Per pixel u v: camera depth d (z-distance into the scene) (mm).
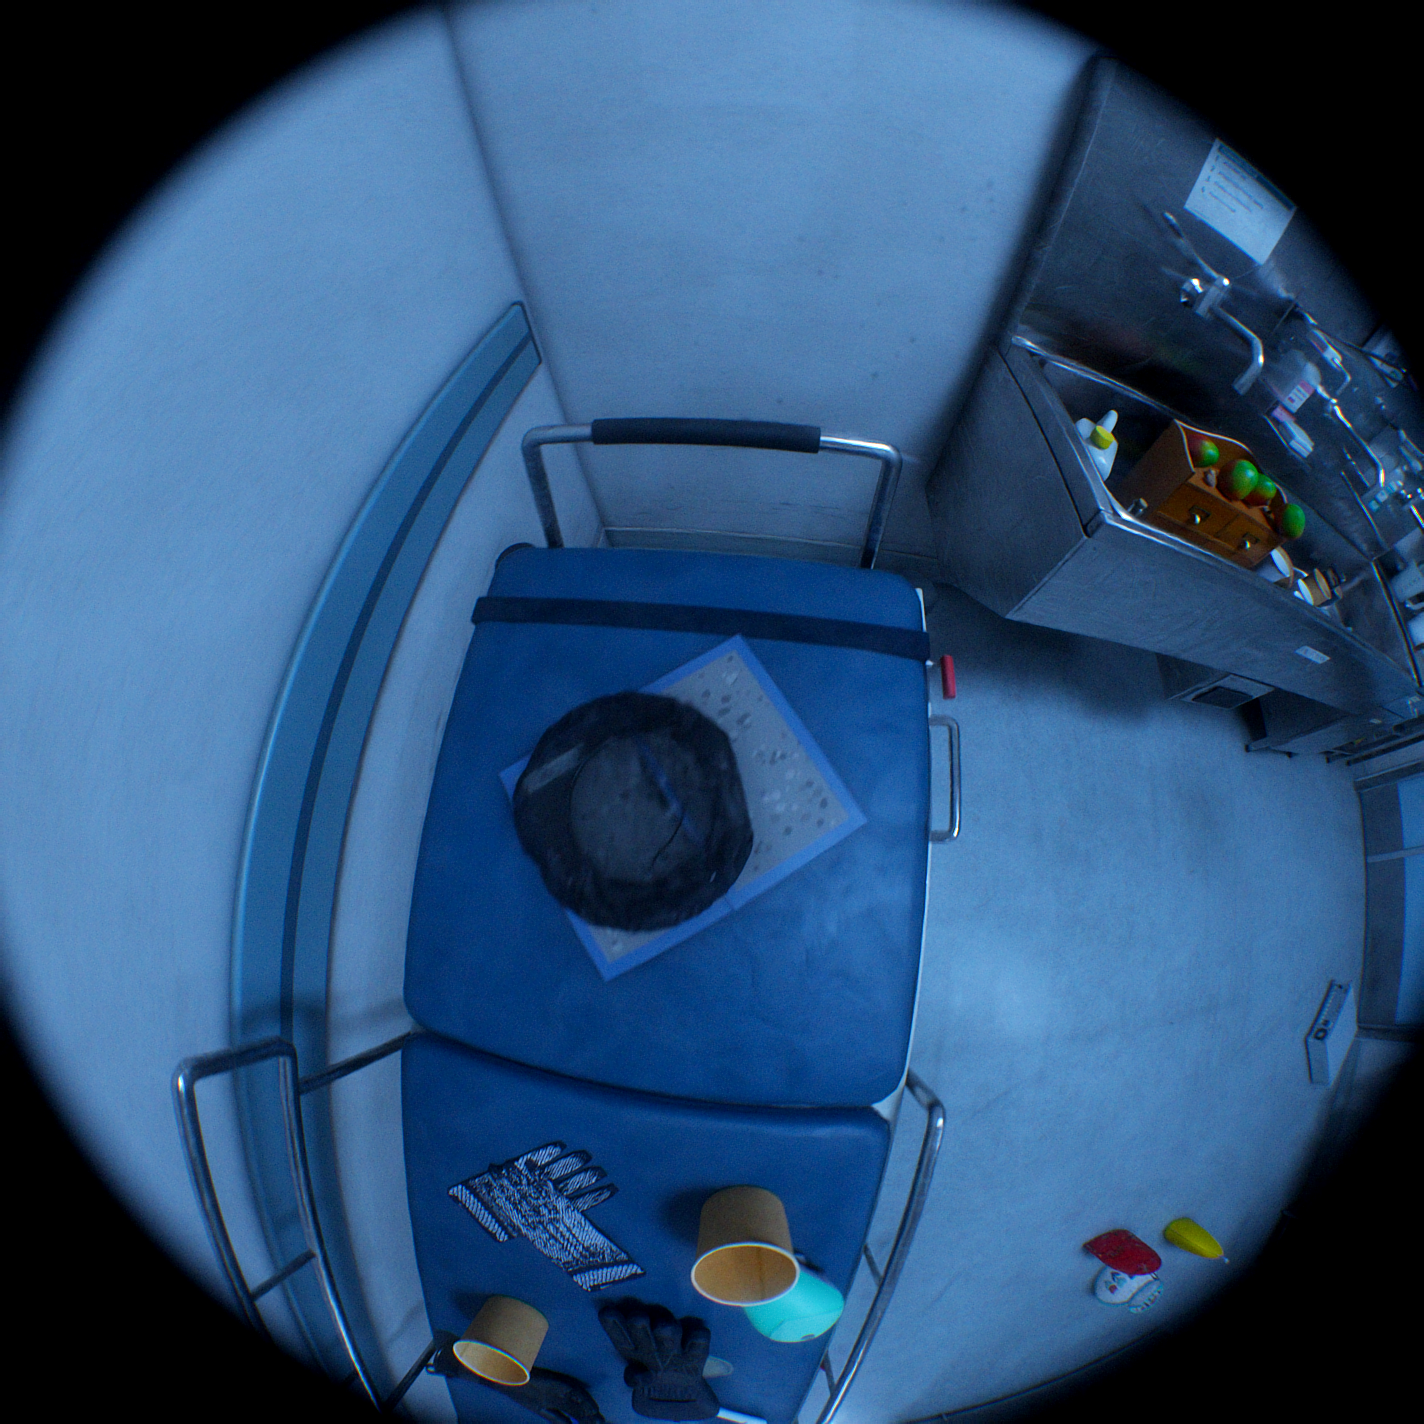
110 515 138
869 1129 340
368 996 489
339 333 311
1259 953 918
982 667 1330
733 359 797
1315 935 872
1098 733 1249
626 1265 275
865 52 180
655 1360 193
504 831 445
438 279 418
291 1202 205
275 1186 198
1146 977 976
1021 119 210
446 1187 304
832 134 328
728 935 411
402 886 600
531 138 330
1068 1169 775
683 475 1154
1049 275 418
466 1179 311
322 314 275
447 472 579
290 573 361
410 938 408
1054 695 1295
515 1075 368
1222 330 329
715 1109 365
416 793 642
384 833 563
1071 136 199
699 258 579
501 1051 371
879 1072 359
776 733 452
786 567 537
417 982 391
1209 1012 885
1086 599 579
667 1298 258
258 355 225
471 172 346
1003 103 196
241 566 294
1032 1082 913
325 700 423
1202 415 509
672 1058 371
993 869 1136
